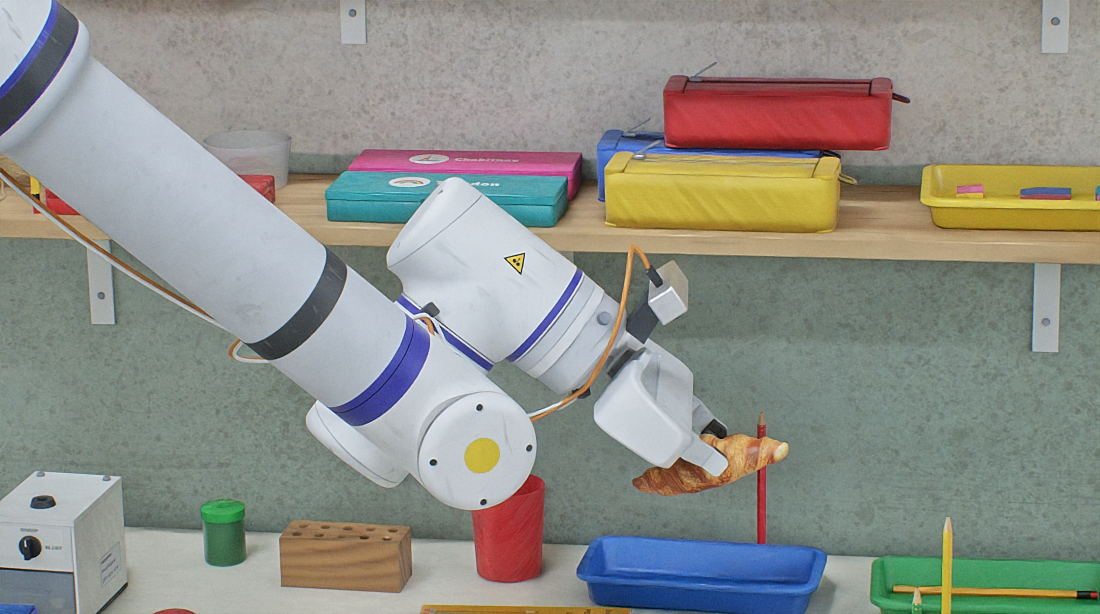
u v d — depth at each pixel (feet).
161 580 9.239
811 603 8.957
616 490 9.472
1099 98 8.858
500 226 8.093
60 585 9.039
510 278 8.056
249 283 7.302
